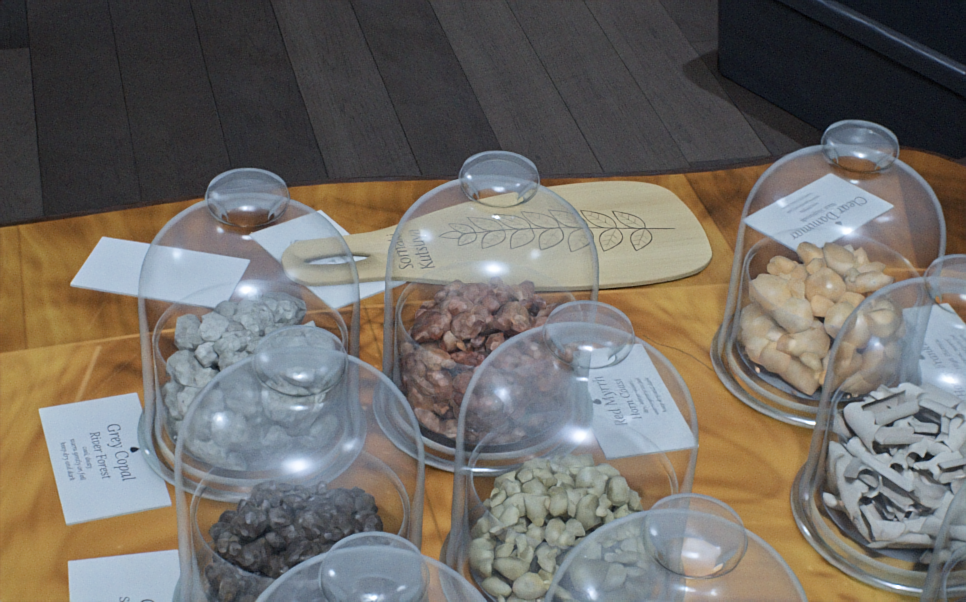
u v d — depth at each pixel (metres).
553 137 2.524
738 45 2.645
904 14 2.600
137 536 0.703
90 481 0.726
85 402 0.767
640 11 2.871
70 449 0.742
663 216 0.911
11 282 0.839
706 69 2.719
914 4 2.581
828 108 2.545
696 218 0.911
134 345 0.804
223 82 2.601
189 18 2.763
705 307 0.854
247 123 2.508
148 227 0.884
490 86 2.637
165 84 2.586
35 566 0.686
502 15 2.832
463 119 2.551
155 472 0.733
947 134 2.383
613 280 0.861
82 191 2.338
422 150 2.473
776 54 2.587
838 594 0.698
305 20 2.779
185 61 2.647
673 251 0.885
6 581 0.679
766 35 2.588
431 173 2.424
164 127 2.485
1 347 0.798
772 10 2.558
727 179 0.953
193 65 2.638
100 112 2.509
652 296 0.859
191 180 2.375
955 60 2.551
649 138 2.536
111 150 2.427
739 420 0.784
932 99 2.380
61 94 2.545
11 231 0.874
